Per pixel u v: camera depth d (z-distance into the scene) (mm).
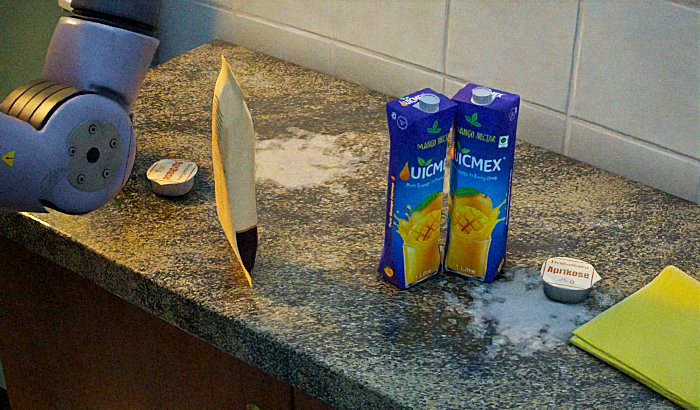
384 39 1246
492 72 1183
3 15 1501
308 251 1008
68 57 840
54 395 1209
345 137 1185
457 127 910
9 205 822
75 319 1110
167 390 1068
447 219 974
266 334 910
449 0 1172
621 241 1042
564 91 1143
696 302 955
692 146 1085
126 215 1047
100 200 865
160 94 1256
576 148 1166
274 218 1051
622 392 867
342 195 1088
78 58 835
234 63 1329
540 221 1065
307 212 1061
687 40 1036
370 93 1273
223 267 983
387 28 1236
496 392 862
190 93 1260
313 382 900
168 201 1069
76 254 1019
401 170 900
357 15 1252
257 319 925
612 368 891
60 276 1091
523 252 1020
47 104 822
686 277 976
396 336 914
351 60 1287
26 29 1489
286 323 922
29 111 828
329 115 1225
